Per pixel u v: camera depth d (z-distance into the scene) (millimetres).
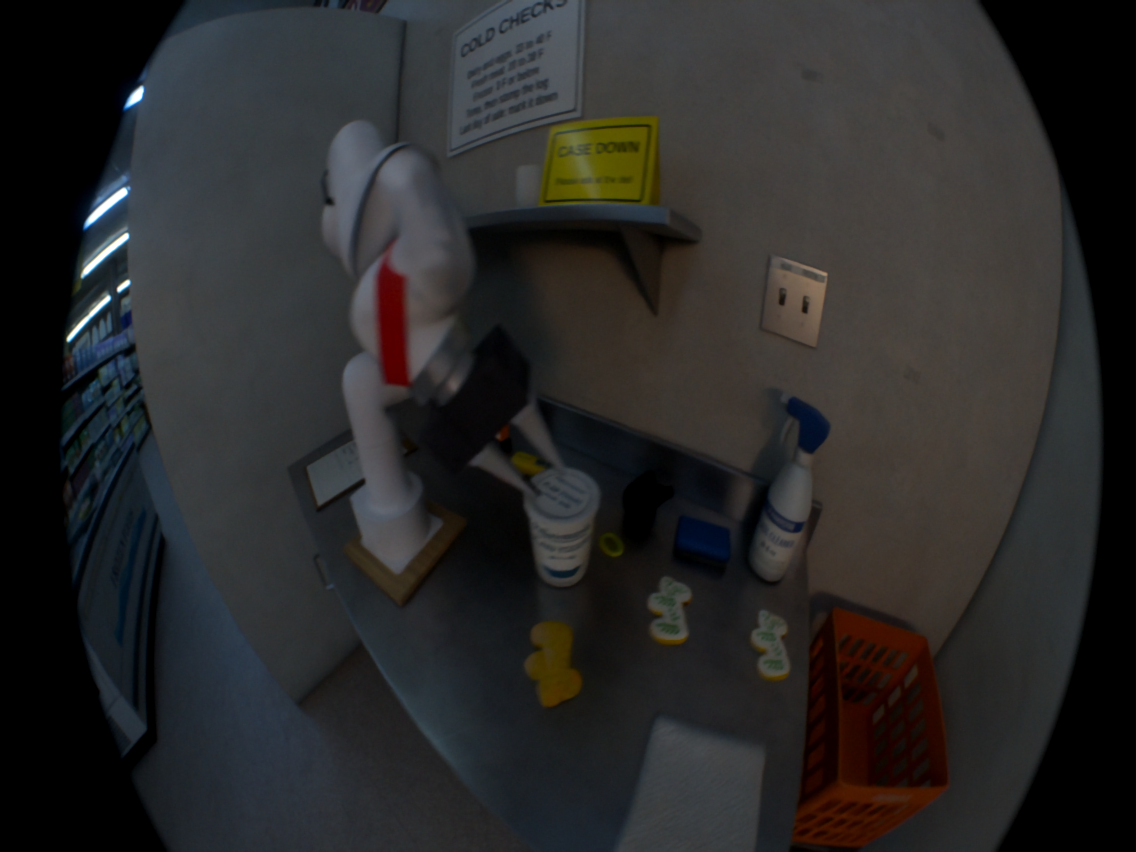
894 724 360
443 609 439
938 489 349
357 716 911
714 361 577
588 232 629
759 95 357
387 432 429
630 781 276
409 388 252
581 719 335
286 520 802
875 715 524
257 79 297
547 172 483
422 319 225
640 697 358
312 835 461
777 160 388
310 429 857
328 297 818
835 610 488
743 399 566
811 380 478
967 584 307
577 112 535
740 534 593
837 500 502
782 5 251
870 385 409
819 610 581
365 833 574
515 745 304
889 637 423
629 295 630
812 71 283
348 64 553
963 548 314
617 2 396
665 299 591
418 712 312
